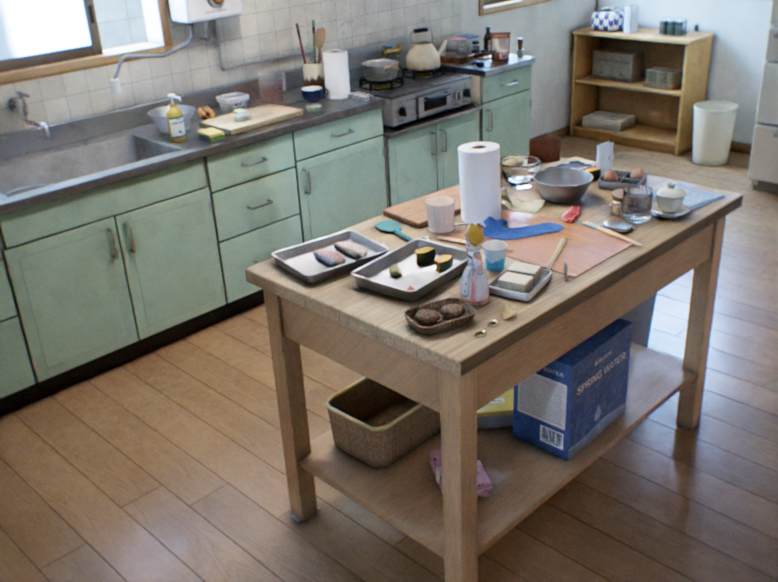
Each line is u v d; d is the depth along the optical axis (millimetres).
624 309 2406
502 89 4863
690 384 2946
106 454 3049
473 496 2087
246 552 2563
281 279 2266
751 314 3755
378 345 2095
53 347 3331
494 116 4877
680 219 2511
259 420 3197
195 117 4033
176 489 2851
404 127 4405
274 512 2721
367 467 2531
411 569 2466
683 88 5651
